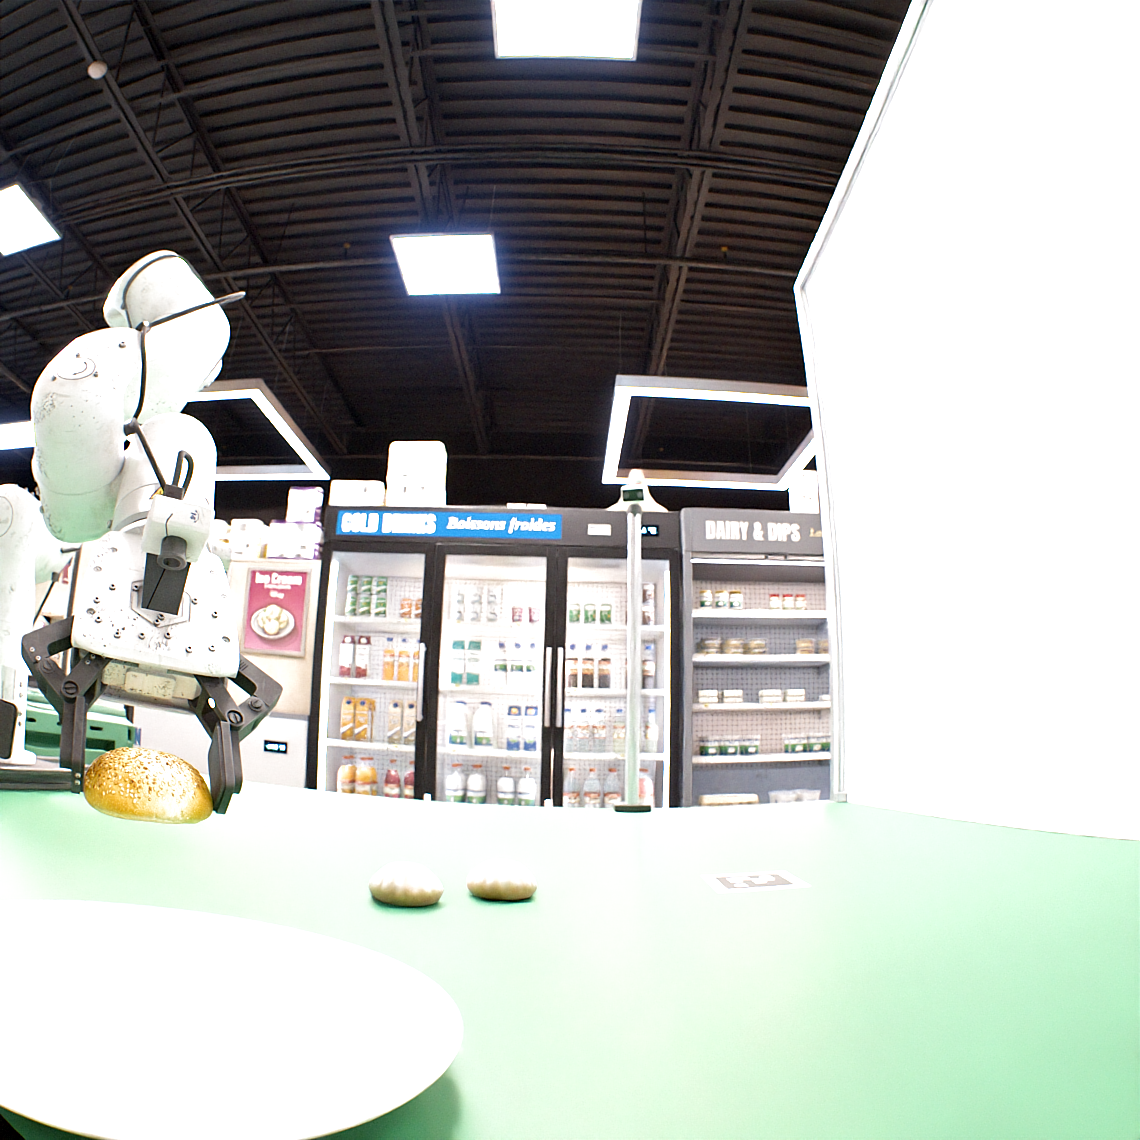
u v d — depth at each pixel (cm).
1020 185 59.0
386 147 383.9
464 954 31.9
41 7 202.6
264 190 404.5
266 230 446.8
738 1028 22.2
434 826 83.4
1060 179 51.4
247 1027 17.6
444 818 92.8
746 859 62.2
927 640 89.2
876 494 108.7
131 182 370.1
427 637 355.8
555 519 372.8
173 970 20.9
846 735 117.9
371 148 379.1
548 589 363.7
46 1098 8.9
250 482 781.0
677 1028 22.6
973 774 73.4
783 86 325.2
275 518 770.9
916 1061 16.9
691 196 359.7
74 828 44.9
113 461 42.7
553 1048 20.8
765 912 41.0
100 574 33.4
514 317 581.9
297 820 75.6
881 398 105.5
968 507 78.6
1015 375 66.2
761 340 602.1
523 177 418.8
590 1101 16.7
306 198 418.8
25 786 56.0
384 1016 20.0
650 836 80.9
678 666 355.8
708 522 367.3
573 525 372.4
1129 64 35.3
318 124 356.4
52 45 233.5
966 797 74.2
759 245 479.0
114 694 33.3
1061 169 50.8
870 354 109.1
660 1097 16.8
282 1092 13.8
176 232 431.4
